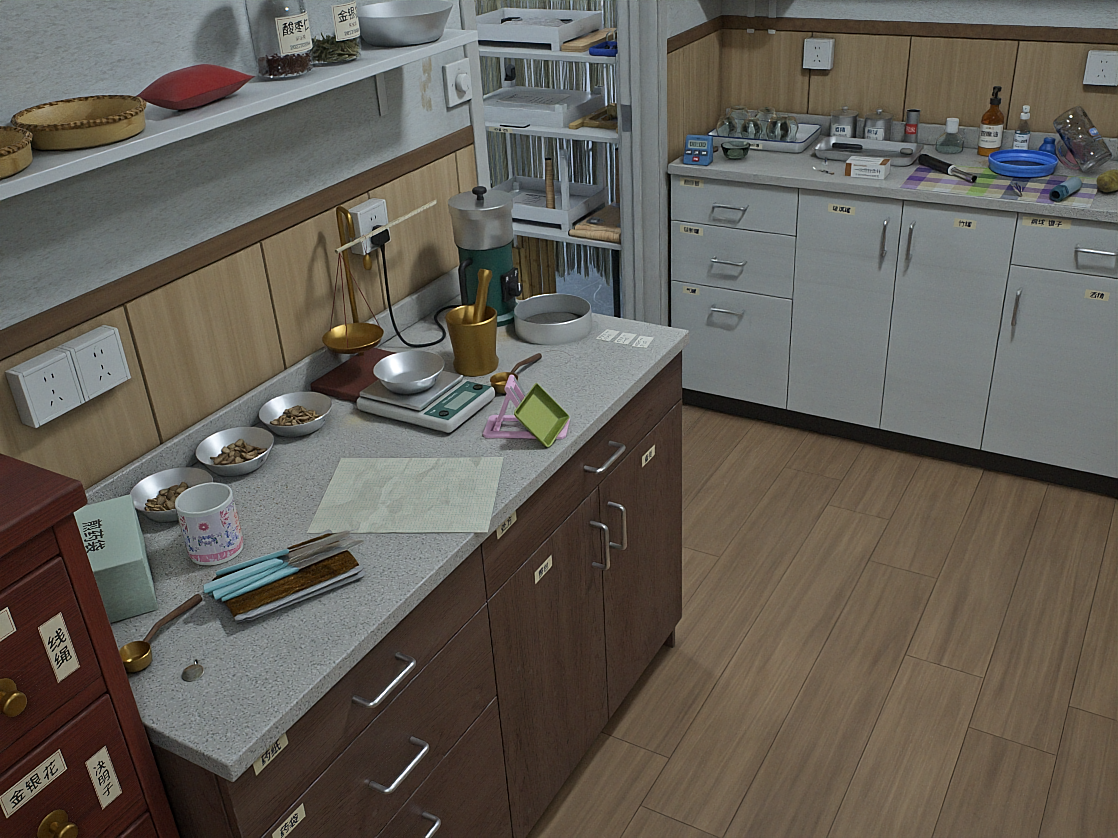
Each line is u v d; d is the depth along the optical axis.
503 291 2.251
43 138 1.388
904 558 2.888
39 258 1.539
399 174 2.192
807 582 2.821
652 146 3.239
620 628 2.257
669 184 3.351
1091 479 3.097
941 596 2.743
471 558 1.663
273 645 1.426
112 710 1.216
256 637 1.442
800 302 3.250
